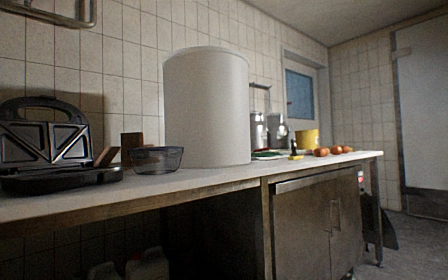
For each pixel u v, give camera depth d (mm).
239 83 908
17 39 1136
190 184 573
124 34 1480
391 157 2807
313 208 1074
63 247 1209
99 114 1358
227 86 868
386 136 2848
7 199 408
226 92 864
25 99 588
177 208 1657
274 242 874
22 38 1149
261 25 2417
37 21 1191
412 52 2575
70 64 1276
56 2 1250
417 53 2540
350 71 3184
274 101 2490
